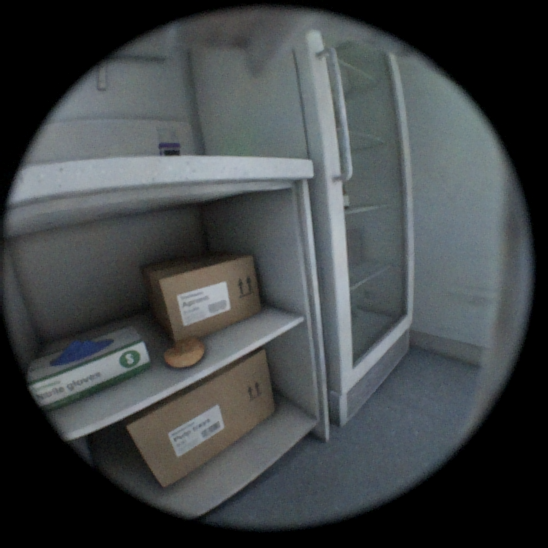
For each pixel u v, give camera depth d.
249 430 0.716
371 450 0.682
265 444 0.659
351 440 0.734
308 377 0.696
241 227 0.762
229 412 0.657
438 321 1.041
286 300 0.680
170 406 0.542
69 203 0.291
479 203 0.803
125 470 0.585
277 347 0.786
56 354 0.444
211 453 0.628
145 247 0.847
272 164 0.456
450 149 0.827
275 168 0.461
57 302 0.682
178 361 0.468
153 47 0.705
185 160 0.349
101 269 0.761
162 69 0.808
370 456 0.662
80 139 0.656
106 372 0.430
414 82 0.837
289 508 0.544
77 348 0.445
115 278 0.792
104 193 0.319
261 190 0.531
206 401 0.605
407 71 0.839
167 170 0.334
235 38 0.086
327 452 0.707
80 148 0.661
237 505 0.568
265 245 0.689
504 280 0.052
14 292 0.539
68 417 0.346
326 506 0.533
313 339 0.658
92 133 0.675
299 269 0.604
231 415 0.663
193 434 0.585
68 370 0.384
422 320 1.102
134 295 0.838
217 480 0.559
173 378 0.446
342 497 0.551
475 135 0.738
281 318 0.642
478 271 0.864
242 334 0.586
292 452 0.727
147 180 0.319
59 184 0.252
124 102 0.748
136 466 0.603
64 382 0.378
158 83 0.810
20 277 0.605
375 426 0.769
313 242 0.587
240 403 0.681
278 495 0.589
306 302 0.622
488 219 0.792
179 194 0.389
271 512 0.538
